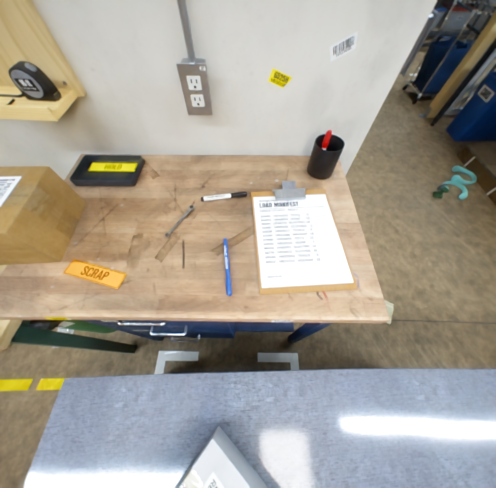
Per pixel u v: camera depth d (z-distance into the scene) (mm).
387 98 2750
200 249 534
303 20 459
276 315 452
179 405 515
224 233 558
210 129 666
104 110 623
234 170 681
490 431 495
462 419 505
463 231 1702
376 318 448
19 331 637
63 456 474
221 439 439
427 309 1392
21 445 1071
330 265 507
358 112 616
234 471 386
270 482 451
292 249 529
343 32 474
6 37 481
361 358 1248
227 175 669
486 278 1502
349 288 478
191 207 598
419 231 1704
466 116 2167
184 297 472
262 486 423
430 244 1642
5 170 383
